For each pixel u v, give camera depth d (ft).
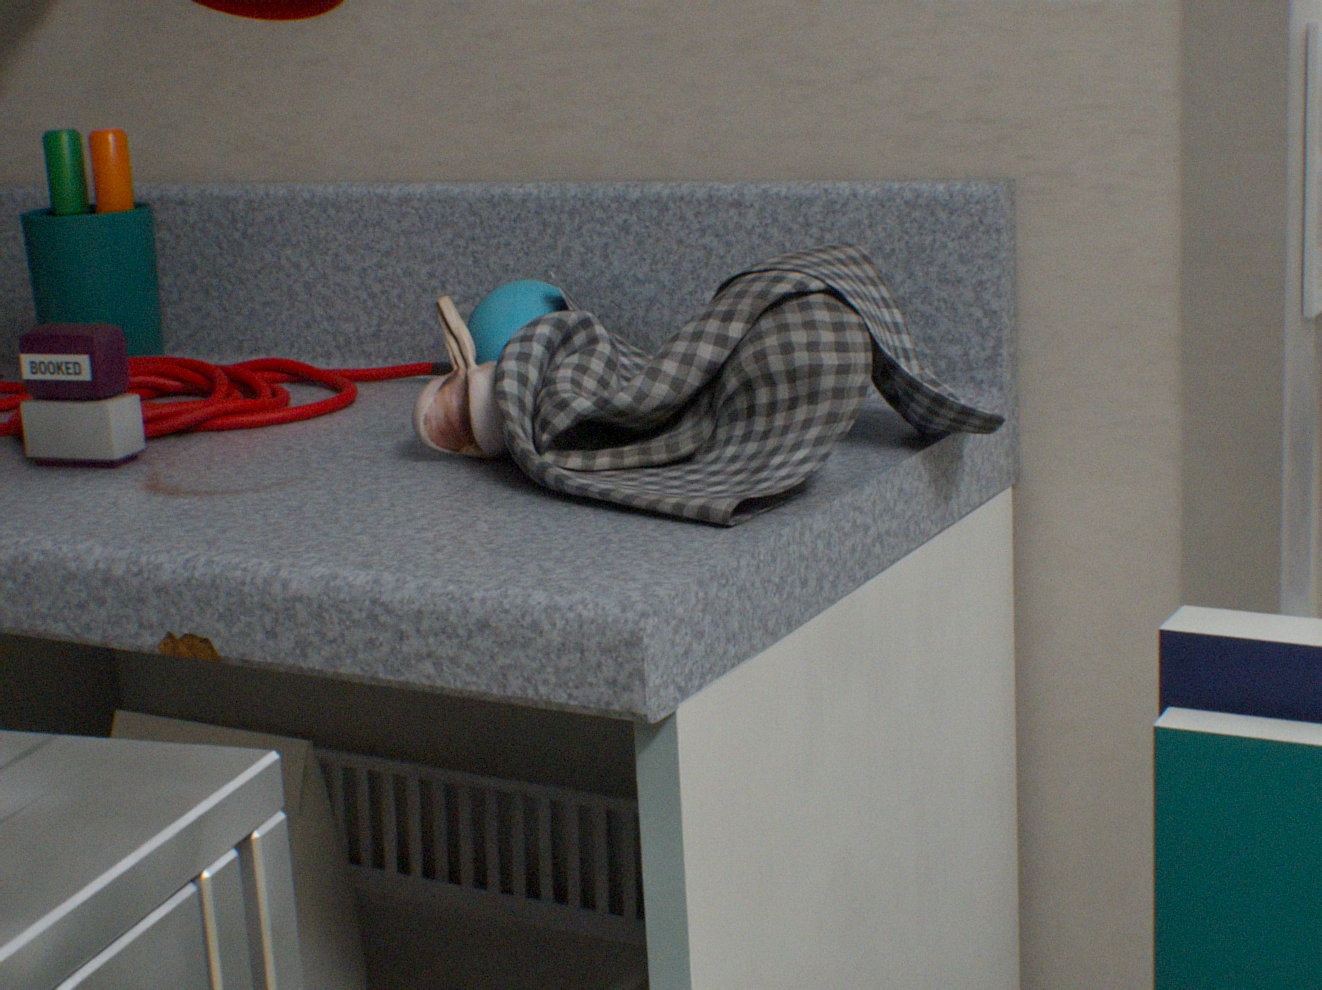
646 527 2.525
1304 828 1.833
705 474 2.736
